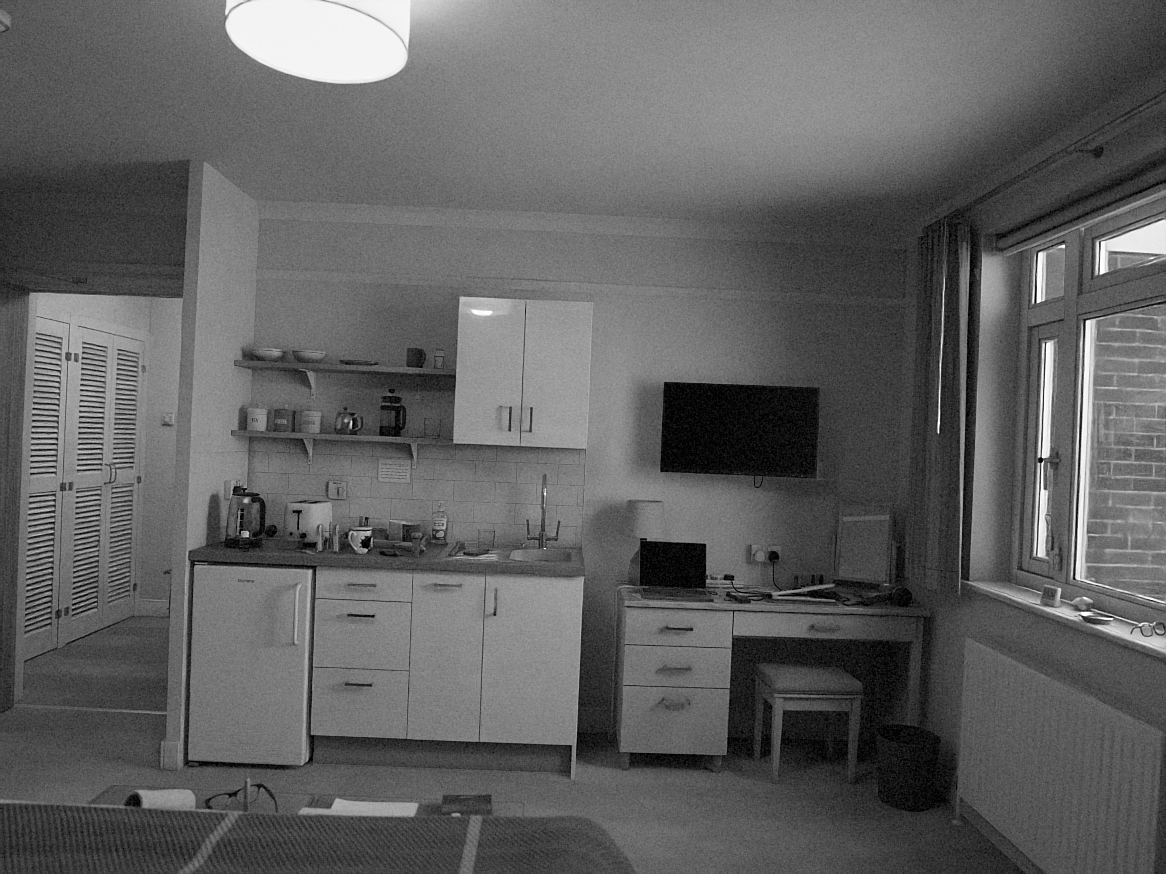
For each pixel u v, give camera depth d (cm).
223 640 323.6
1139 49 201.5
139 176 345.1
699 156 295.6
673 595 344.3
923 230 345.9
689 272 387.1
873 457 389.1
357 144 297.4
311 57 179.3
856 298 386.8
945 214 344.5
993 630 297.8
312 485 382.6
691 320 387.2
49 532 469.0
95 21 210.4
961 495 310.1
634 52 218.0
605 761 350.7
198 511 330.8
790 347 388.2
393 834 147.2
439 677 327.5
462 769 333.0
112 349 527.7
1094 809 220.7
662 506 372.3
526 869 136.0
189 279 321.2
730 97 243.8
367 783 317.9
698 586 361.5
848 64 218.9
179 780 311.5
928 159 287.2
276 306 383.0
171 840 140.3
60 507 478.2
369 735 326.9
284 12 159.8
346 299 383.7
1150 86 218.9
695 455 372.5
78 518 499.7
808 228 382.8
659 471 386.9
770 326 388.0
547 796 313.6
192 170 321.1
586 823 152.9
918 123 256.1
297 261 383.1
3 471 367.2
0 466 365.1
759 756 358.4
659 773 340.1
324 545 355.3
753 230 385.1
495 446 384.4
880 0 186.5
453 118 269.3
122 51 227.5
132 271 380.6
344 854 139.5
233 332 358.6
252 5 157.5
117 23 211.2
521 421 355.4
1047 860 240.3
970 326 324.8
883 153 283.7
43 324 454.9
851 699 336.0
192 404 321.4
